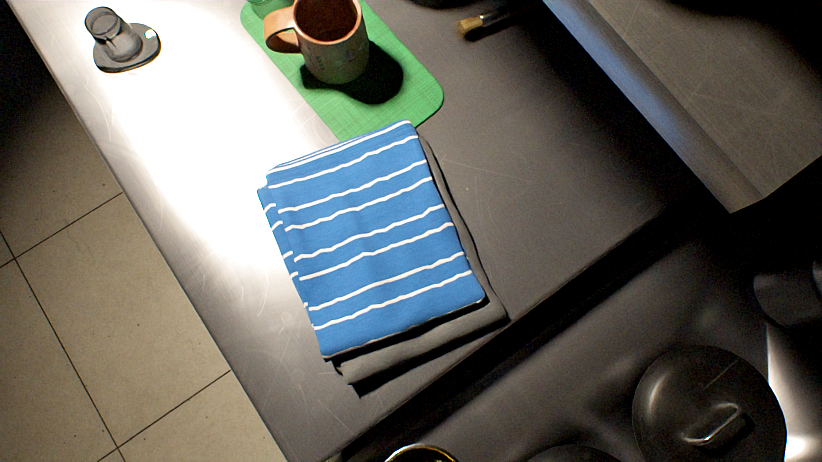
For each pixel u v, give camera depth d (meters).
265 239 0.641
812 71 0.258
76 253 1.499
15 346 1.438
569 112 0.683
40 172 1.554
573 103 0.686
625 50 0.264
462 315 0.607
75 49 0.700
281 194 0.631
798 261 0.604
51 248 1.502
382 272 0.603
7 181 1.547
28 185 1.545
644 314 0.683
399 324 0.584
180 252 0.637
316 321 0.591
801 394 0.661
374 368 0.587
